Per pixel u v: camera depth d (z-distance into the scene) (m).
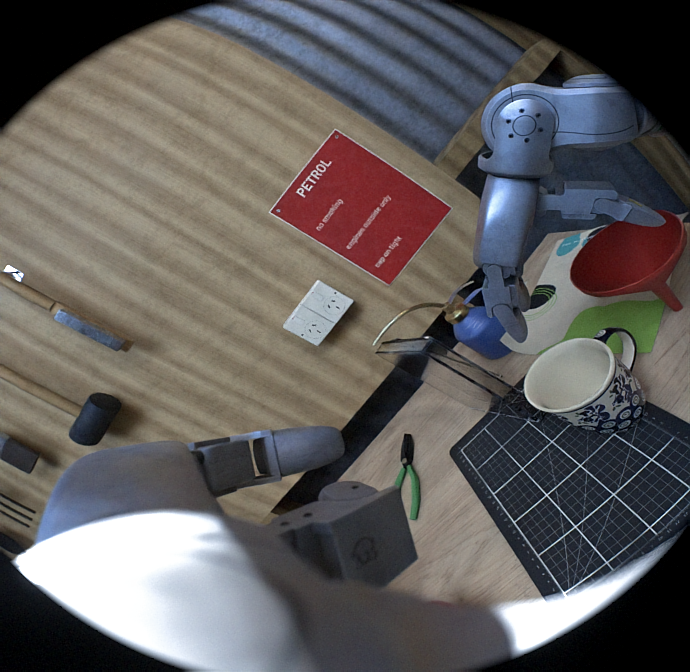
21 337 0.597
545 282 0.579
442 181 0.618
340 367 0.689
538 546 0.316
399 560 0.094
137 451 0.090
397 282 0.657
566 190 0.236
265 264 0.620
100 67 0.491
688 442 0.258
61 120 0.509
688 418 0.273
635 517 0.259
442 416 0.593
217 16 0.565
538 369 0.357
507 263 0.267
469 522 0.409
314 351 0.673
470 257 0.662
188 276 0.609
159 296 0.612
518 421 0.446
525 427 0.430
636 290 0.294
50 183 0.537
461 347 0.678
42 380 0.623
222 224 0.593
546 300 0.549
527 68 0.576
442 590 0.371
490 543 0.366
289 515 0.096
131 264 0.592
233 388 0.673
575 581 0.262
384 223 0.623
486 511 0.400
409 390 0.825
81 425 0.588
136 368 0.640
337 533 0.082
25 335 0.597
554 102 0.193
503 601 0.306
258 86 0.539
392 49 0.624
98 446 0.671
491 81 0.664
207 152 0.559
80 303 0.597
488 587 0.330
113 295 0.601
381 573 0.087
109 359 0.630
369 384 0.706
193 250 0.599
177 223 0.584
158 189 0.565
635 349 0.327
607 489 0.297
